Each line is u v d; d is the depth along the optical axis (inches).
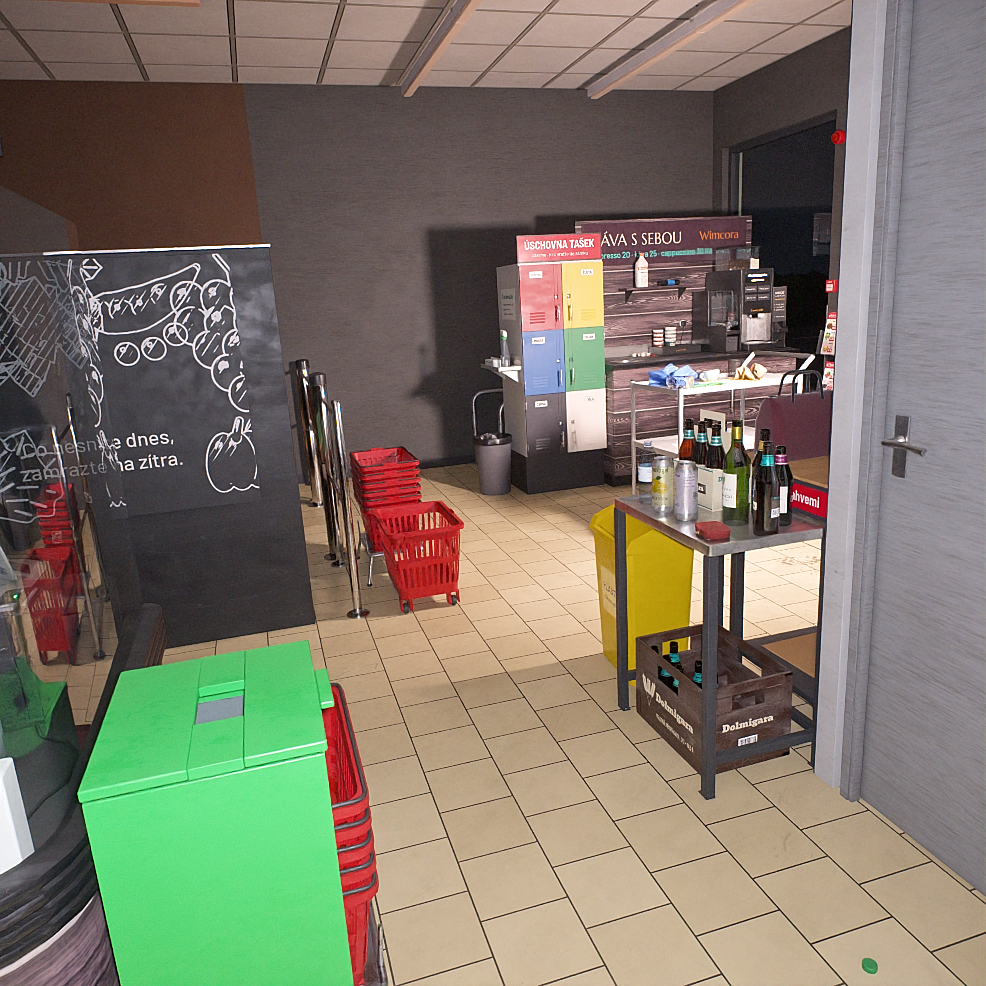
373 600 148.75
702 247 237.85
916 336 68.92
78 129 213.39
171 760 34.45
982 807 68.50
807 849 76.94
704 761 84.43
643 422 219.13
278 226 233.60
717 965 64.45
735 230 239.84
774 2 183.80
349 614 141.89
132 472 123.45
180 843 34.32
